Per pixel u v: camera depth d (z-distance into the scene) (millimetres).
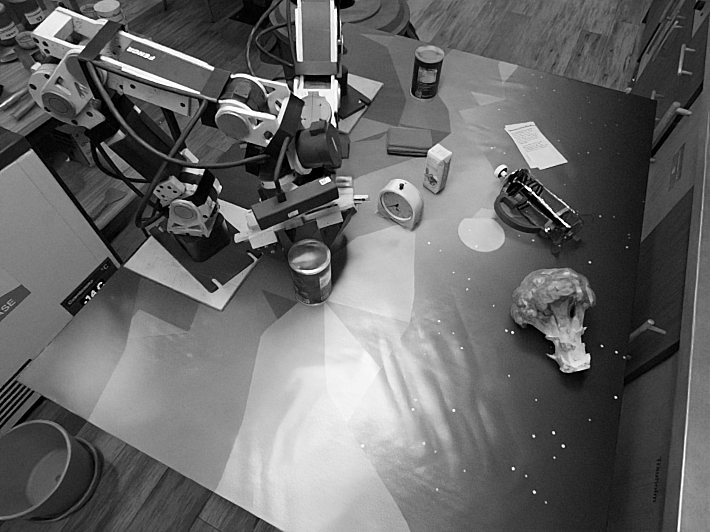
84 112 609
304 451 685
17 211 1228
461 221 950
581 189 1007
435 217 955
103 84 560
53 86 570
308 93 726
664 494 738
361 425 708
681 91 1545
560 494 655
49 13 1629
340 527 628
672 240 1100
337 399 731
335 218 727
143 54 567
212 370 756
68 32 560
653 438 840
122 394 731
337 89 777
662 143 1569
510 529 629
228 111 569
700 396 750
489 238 925
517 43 3033
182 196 732
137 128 664
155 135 691
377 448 689
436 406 726
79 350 774
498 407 727
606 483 664
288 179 673
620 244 920
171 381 745
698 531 638
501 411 723
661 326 969
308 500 647
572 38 3078
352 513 638
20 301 1342
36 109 1315
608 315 825
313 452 684
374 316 818
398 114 1151
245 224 925
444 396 736
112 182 1813
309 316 817
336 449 687
